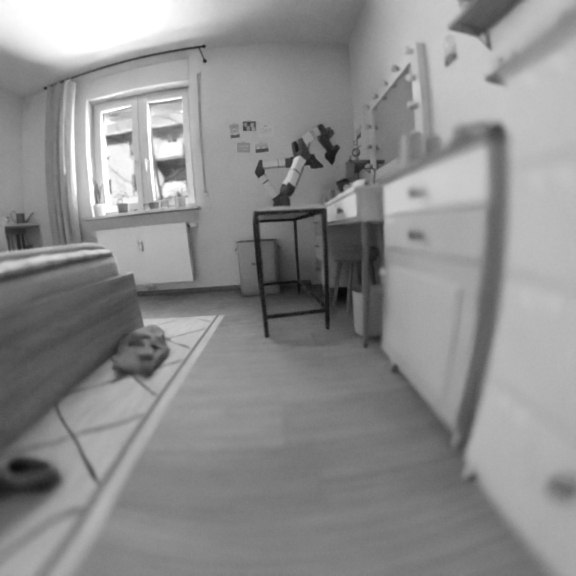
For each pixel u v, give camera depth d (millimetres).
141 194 2352
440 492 435
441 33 877
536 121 263
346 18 1740
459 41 790
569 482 207
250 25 1781
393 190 755
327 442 621
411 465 520
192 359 1105
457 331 500
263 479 517
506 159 378
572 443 219
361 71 1893
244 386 897
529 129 279
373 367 973
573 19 180
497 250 412
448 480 460
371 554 328
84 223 2260
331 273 1873
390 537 357
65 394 790
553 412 260
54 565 275
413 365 692
